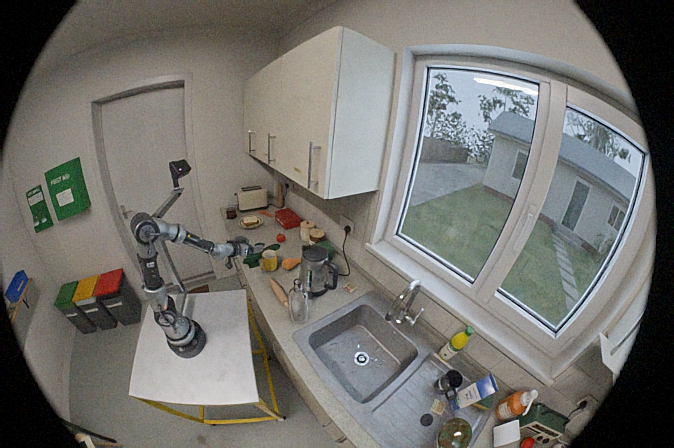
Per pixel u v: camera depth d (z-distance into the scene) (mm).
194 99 1161
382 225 973
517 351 389
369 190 837
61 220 641
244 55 1198
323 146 638
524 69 281
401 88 639
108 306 956
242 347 619
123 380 670
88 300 783
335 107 564
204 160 1452
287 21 1005
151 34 622
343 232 1164
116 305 1017
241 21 911
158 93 1028
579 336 199
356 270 1116
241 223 1437
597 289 169
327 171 664
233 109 1400
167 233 426
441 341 690
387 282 942
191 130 1259
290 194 1672
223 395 432
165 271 1718
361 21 631
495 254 553
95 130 708
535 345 373
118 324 1095
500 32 243
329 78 524
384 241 1027
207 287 1874
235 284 2003
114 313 1014
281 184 1673
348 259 1169
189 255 1852
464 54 430
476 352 544
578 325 212
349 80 538
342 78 522
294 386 1044
